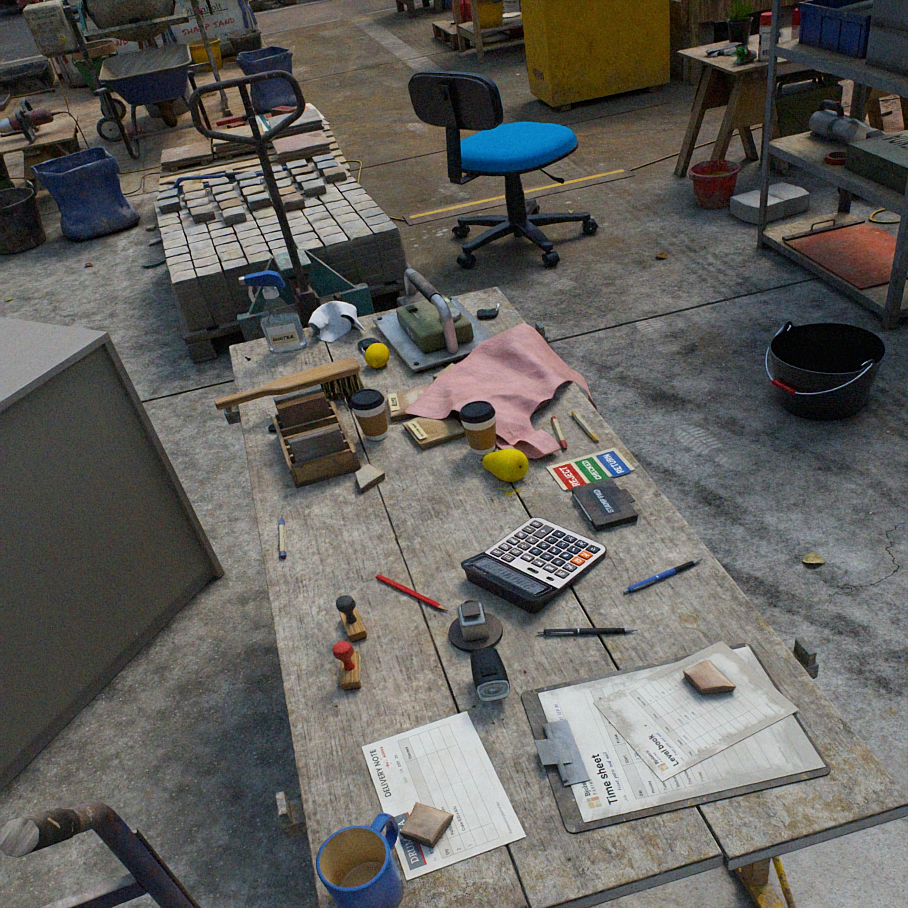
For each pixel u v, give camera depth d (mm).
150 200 5713
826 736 1150
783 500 2621
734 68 4118
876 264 3513
